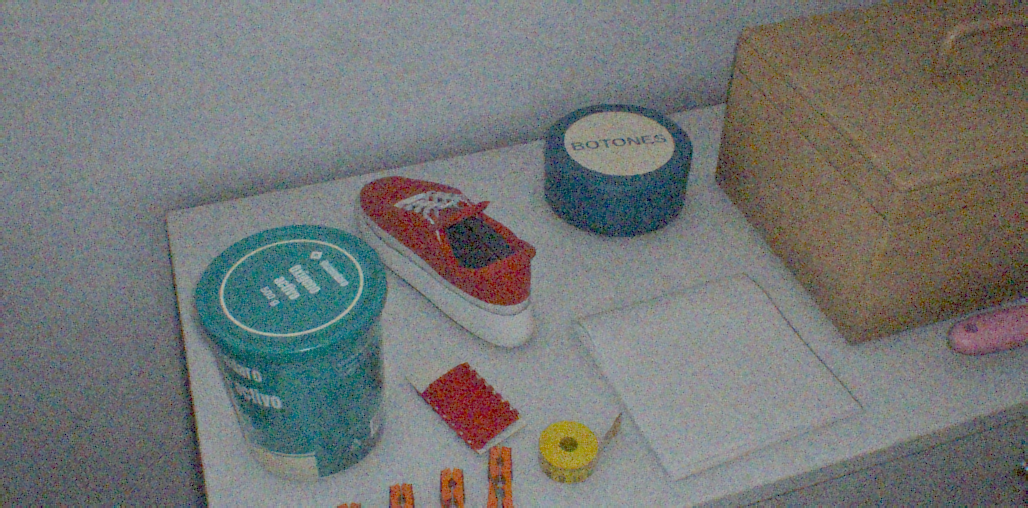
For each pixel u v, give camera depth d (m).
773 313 0.758
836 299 0.747
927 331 0.753
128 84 0.789
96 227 0.859
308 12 0.800
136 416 1.007
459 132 0.919
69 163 0.814
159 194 0.859
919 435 0.682
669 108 0.983
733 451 0.665
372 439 0.658
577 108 0.946
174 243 0.824
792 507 0.710
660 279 0.794
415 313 0.765
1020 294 0.773
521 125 0.937
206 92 0.815
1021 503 0.844
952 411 0.696
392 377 0.717
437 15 0.839
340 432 0.626
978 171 0.662
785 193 0.783
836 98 0.720
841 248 0.727
